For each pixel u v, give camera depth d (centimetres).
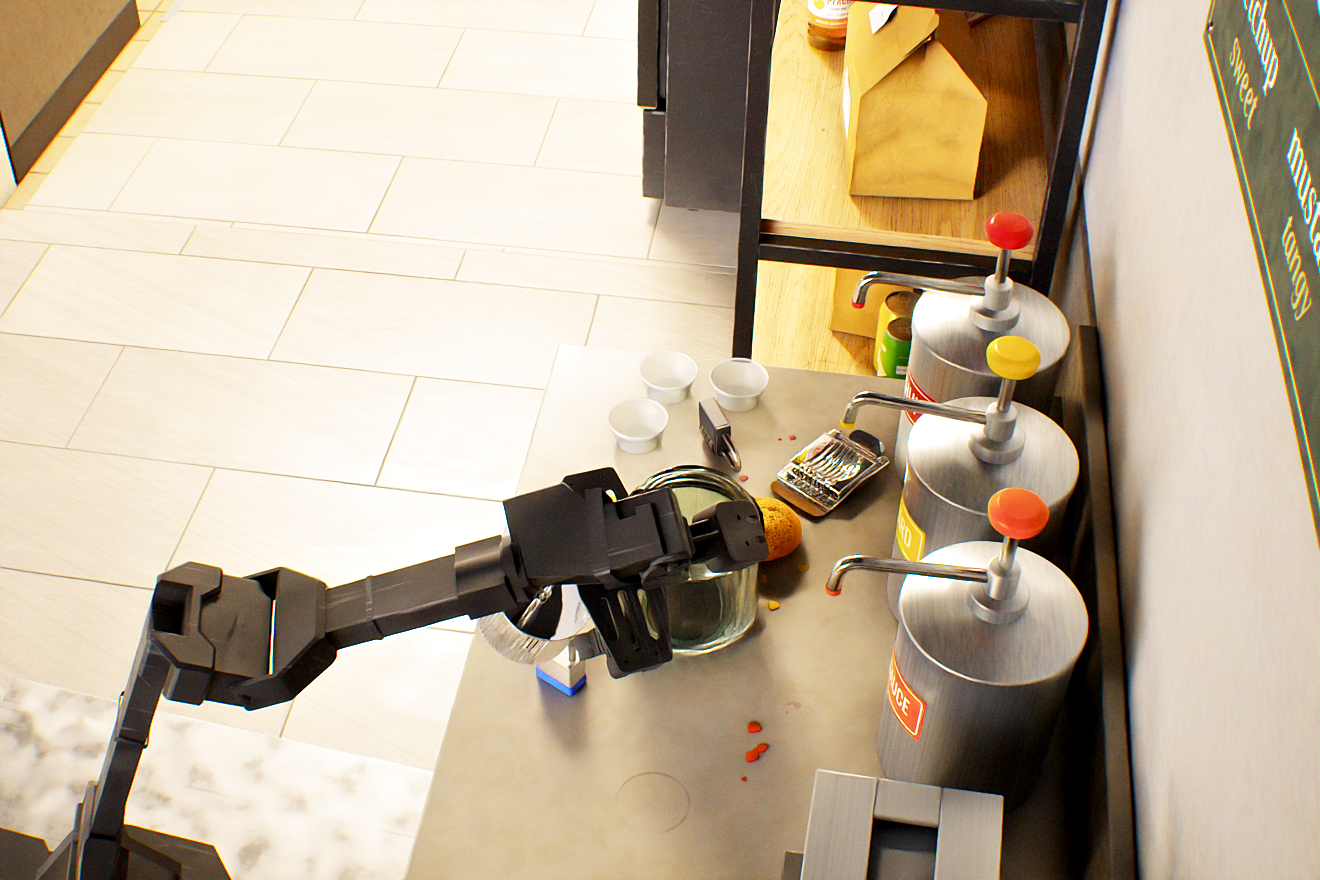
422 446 300.9
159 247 346.9
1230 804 96.6
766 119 184.5
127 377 315.1
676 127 338.5
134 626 268.1
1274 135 97.7
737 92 330.5
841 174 204.0
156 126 383.3
